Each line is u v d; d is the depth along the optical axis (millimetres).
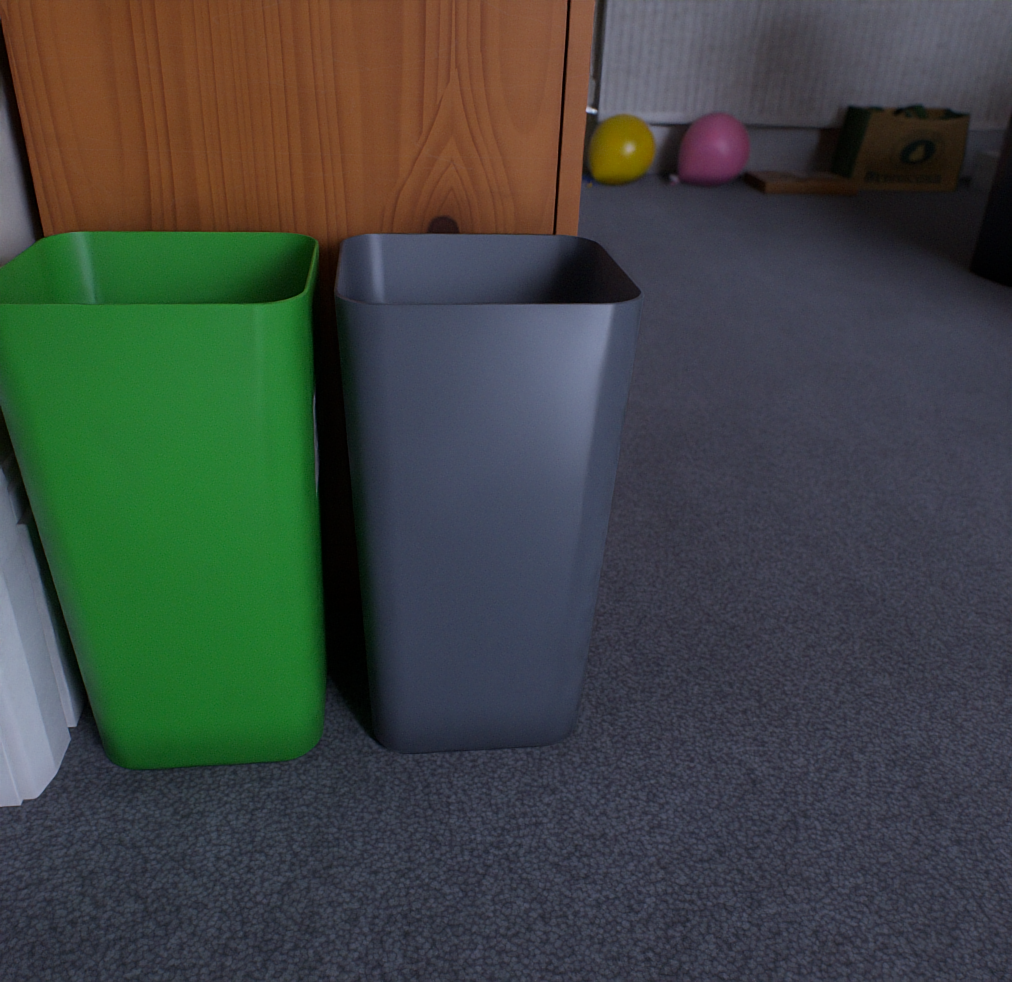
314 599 641
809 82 2970
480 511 597
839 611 894
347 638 831
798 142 3128
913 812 674
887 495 1110
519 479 588
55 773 677
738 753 720
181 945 561
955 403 1378
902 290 1920
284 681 653
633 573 941
